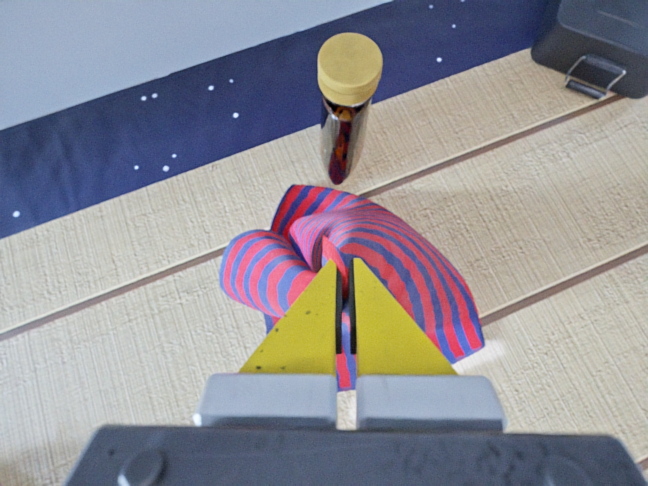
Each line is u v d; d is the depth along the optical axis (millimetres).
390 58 397
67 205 351
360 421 68
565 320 325
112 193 354
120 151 366
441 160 365
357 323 94
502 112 380
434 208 352
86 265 335
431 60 397
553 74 392
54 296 327
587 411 306
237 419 69
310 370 81
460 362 315
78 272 333
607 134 374
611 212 352
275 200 353
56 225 344
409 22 410
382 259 153
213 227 345
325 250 130
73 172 360
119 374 311
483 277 335
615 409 306
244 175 359
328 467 52
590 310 328
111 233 343
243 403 71
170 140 370
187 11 334
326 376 75
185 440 56
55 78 343
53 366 312
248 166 362
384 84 389
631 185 359
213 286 331
